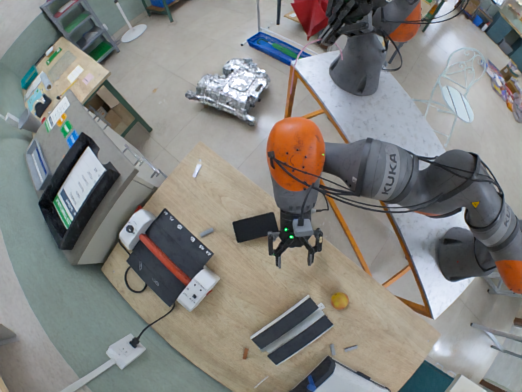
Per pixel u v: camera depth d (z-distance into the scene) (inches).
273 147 16.47
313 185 17.07
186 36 72.88
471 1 75.06
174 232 26.65
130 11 68.57
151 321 26.08
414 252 27.15
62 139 25.29
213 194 29.55
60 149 24.94
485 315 51.01
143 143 62.91
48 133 25.70
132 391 13.92
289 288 27.29
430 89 68.72
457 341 49.87
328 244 28.35
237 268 27.76
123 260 27.69
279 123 16.17
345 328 26.14
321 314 26.26
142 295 26.79
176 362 23.68
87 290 21.85
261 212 29.12
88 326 17.04
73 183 23.57
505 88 75.18
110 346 16.11
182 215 29.00
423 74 70.35
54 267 18.93
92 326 17.60
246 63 57.56
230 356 25.37
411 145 30.26
